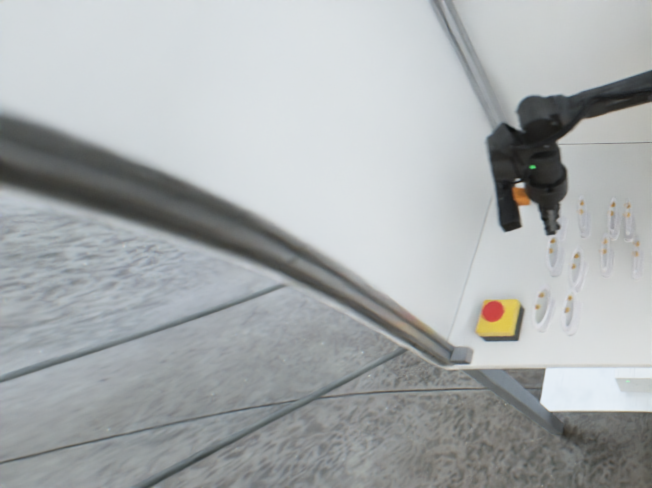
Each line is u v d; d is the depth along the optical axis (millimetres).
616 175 1116
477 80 993
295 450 1655
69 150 407
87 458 1744
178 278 2085
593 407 1422
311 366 1811
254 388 1789
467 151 976
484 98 1041
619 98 626
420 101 806
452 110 917
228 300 2007
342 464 1611
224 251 492
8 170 398
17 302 2072
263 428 1708
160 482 1672
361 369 1779
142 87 464
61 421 1816
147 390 1835
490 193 1089
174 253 2158
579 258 979
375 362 1790
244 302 1996
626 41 933
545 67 992
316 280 551
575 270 961
